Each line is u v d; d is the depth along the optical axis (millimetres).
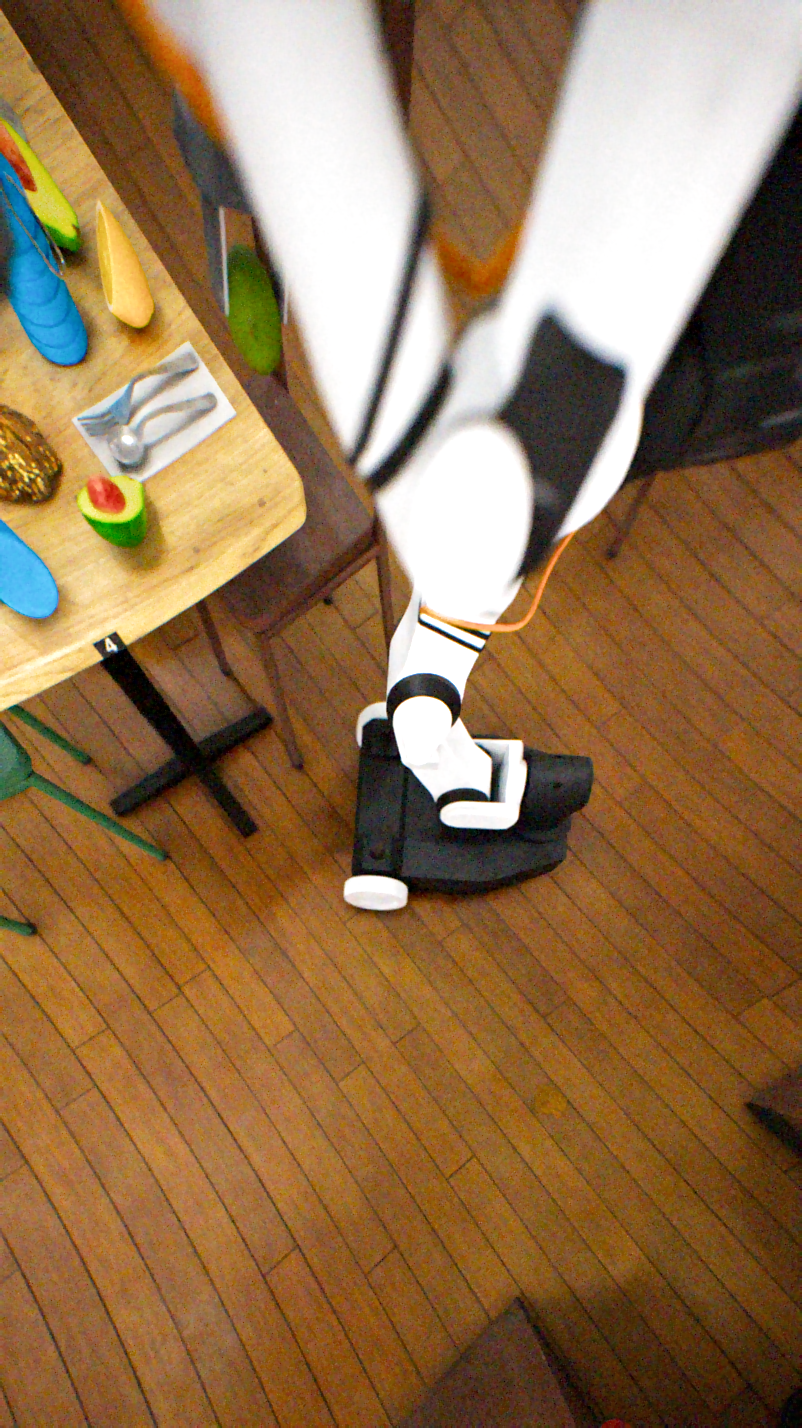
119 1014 1338
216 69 254
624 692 1504
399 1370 1195
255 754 1477
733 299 440
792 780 1448
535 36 1789
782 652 1513
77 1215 1255
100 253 719
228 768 1469
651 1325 1213
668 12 224
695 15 223
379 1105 1291
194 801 1450
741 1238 1244
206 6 245
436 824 1257
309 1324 1210
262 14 241
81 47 1779
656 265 253
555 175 254
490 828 1173
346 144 257
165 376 734
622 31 231
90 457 718
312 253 272
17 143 729
